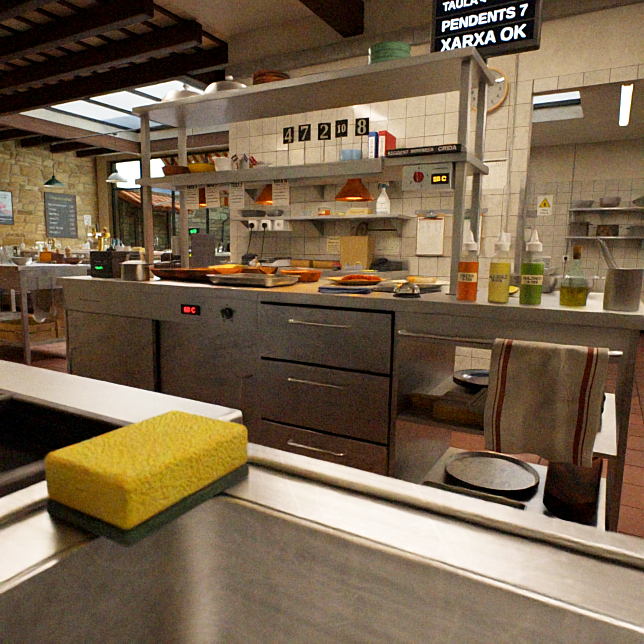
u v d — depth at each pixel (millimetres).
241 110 2264
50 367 4435
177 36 4404
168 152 9462
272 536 279
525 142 3560
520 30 1722
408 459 1796
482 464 2087
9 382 565
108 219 10501
